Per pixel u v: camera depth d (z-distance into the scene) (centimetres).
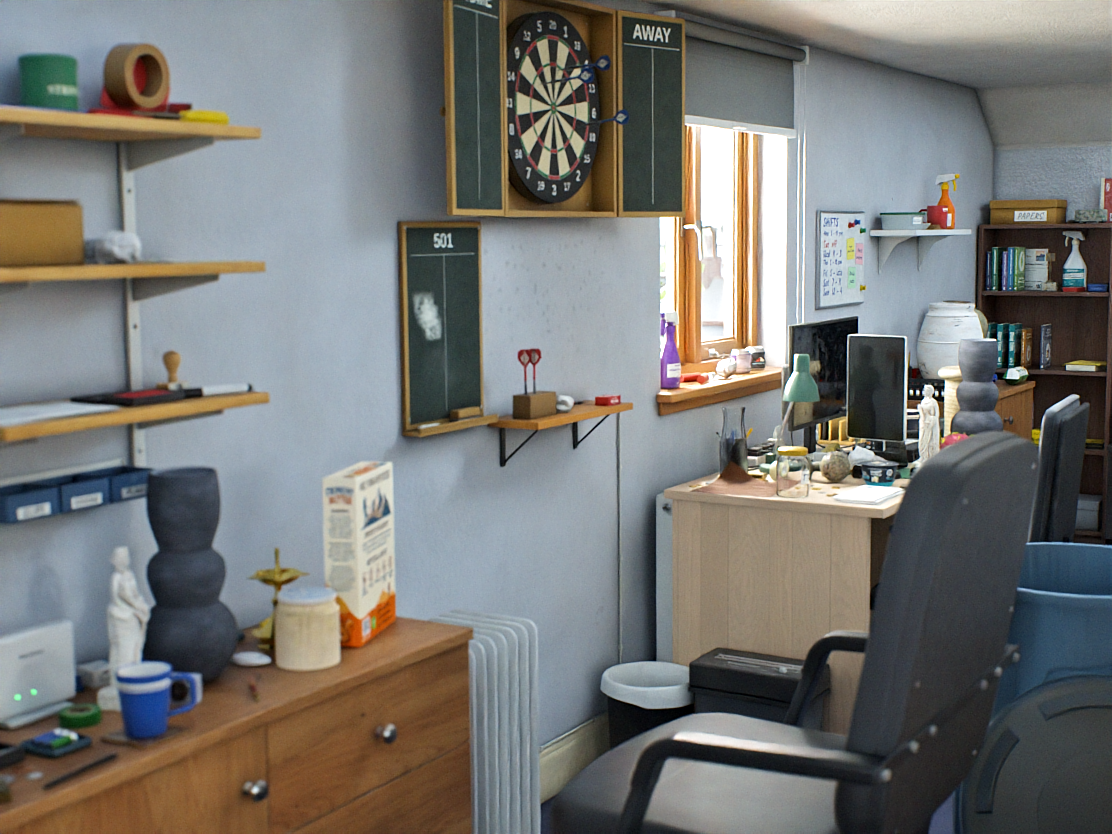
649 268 421.5
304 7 294.4
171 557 245.7
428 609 340.0
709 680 387.1
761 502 396.4
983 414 467.3
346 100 306.6
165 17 263.9
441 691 277.6
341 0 303.7
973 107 675.7
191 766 223.7
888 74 579.1
